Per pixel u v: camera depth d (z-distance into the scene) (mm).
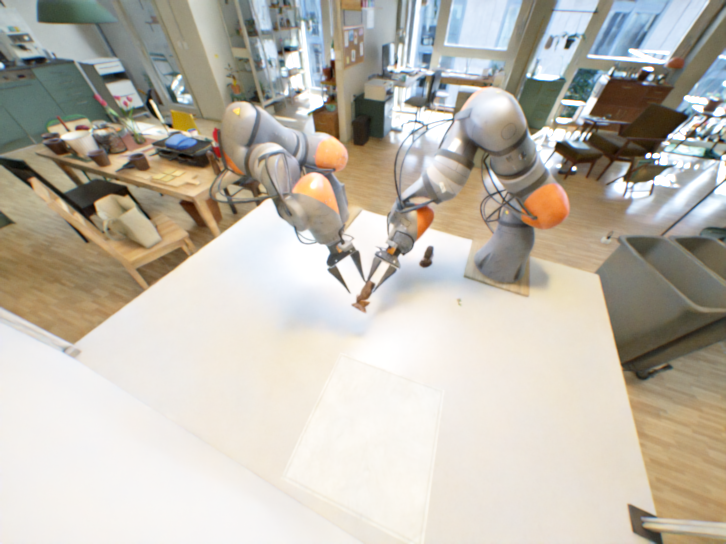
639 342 1321
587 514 657
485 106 671
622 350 1402
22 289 2100
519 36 4552
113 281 2183
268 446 738
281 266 1224
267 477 690
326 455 726
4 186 3149
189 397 820
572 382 886
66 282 2162
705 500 1313
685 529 553
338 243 797
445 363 920
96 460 231
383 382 868
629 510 661
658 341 1303
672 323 1169
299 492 671
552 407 829
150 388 836
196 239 2578
